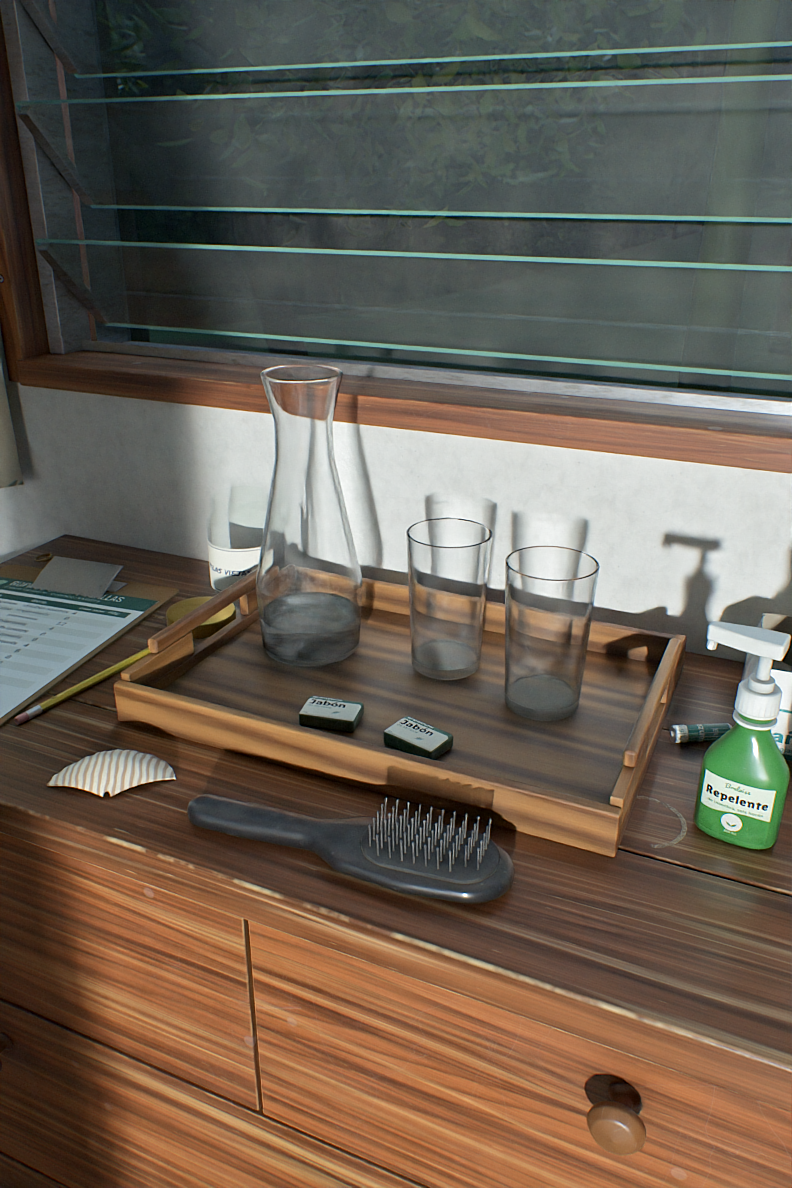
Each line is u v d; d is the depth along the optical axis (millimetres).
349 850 615
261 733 728
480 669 861
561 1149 610
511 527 946
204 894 633
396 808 634
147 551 1149
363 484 999
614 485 886
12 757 743
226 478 1071
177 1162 817
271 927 617
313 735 708
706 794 647
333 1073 679
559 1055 579
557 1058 581
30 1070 865
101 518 1175
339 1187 730
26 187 1080
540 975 542
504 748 743
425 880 591
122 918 716
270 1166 759
